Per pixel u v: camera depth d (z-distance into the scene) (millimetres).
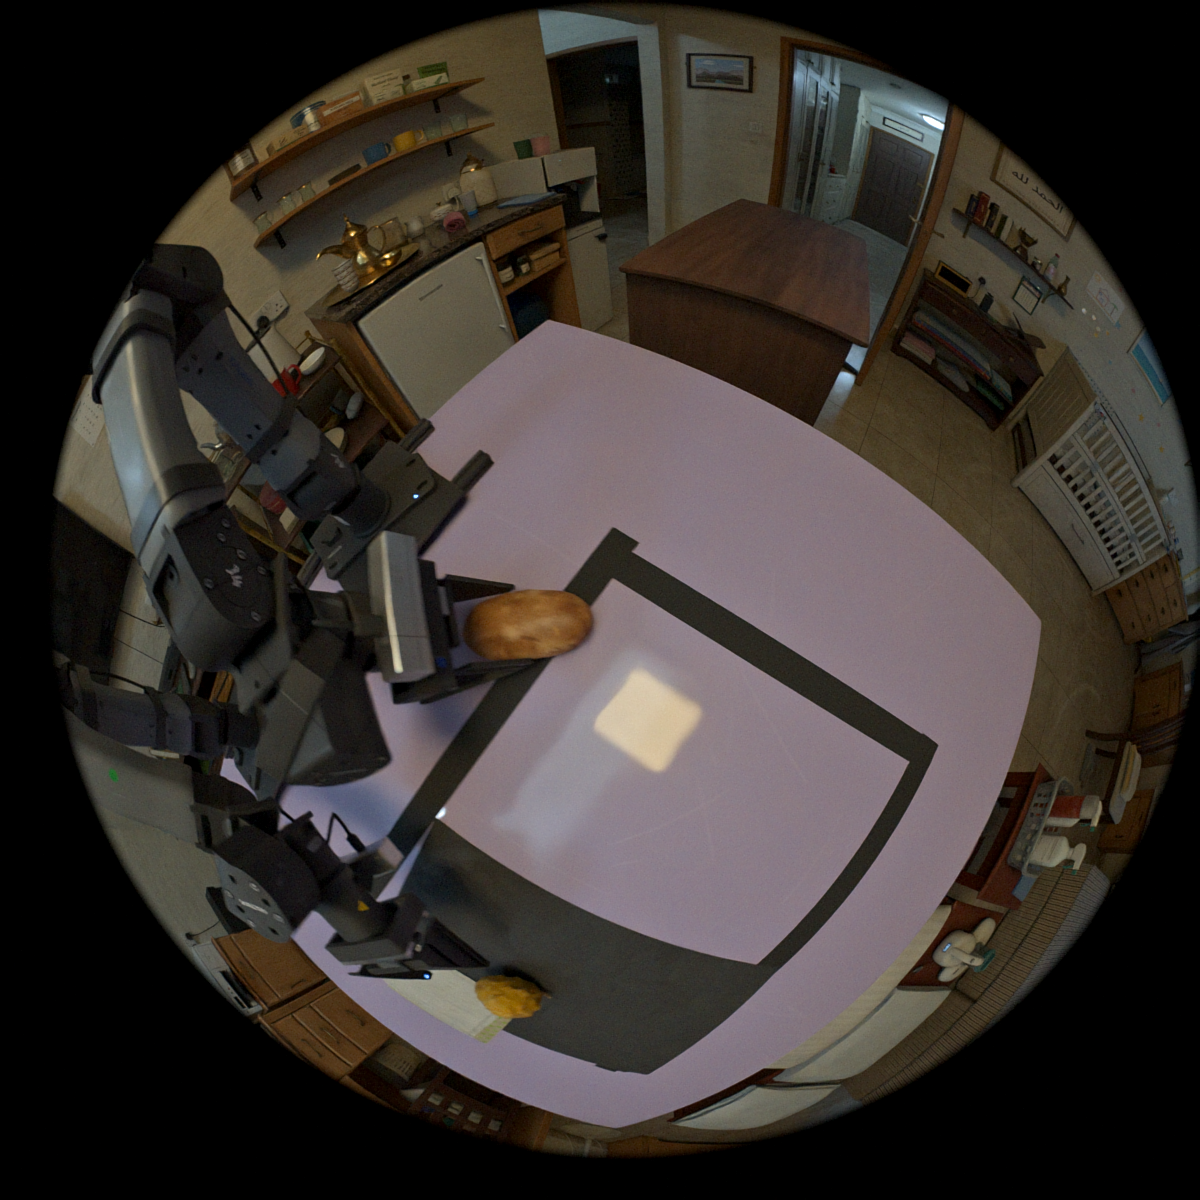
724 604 362
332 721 135
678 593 368
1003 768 256
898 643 333
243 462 612
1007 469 1327
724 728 322
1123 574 633
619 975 230
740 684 335
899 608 346
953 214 597
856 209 2763
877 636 338
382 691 349
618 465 423
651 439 434
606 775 314
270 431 191
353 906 141
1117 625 848
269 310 566
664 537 389
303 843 145
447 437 461
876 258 2322
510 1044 167
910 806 270
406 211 727
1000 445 1389
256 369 158
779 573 369
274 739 114
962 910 368
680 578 373
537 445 442
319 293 718
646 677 343
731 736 319
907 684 317
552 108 611
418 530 382
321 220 474
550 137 794
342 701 152
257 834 113
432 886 271
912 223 2291
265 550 935
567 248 1046
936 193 366
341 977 179
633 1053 165
